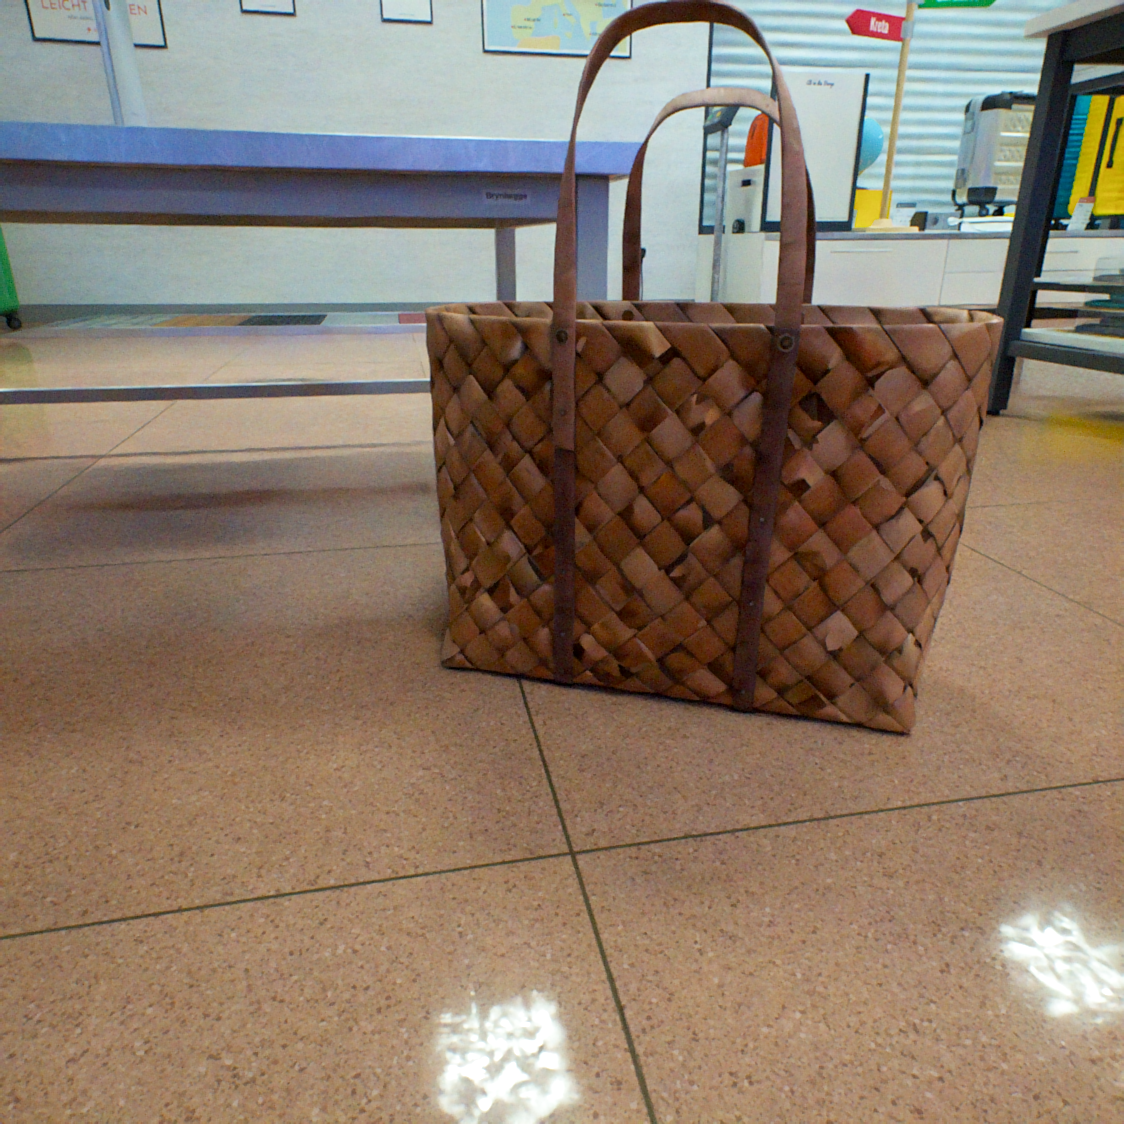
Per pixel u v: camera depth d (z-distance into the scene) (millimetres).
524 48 3982
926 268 3873
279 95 3853
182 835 537
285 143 778
